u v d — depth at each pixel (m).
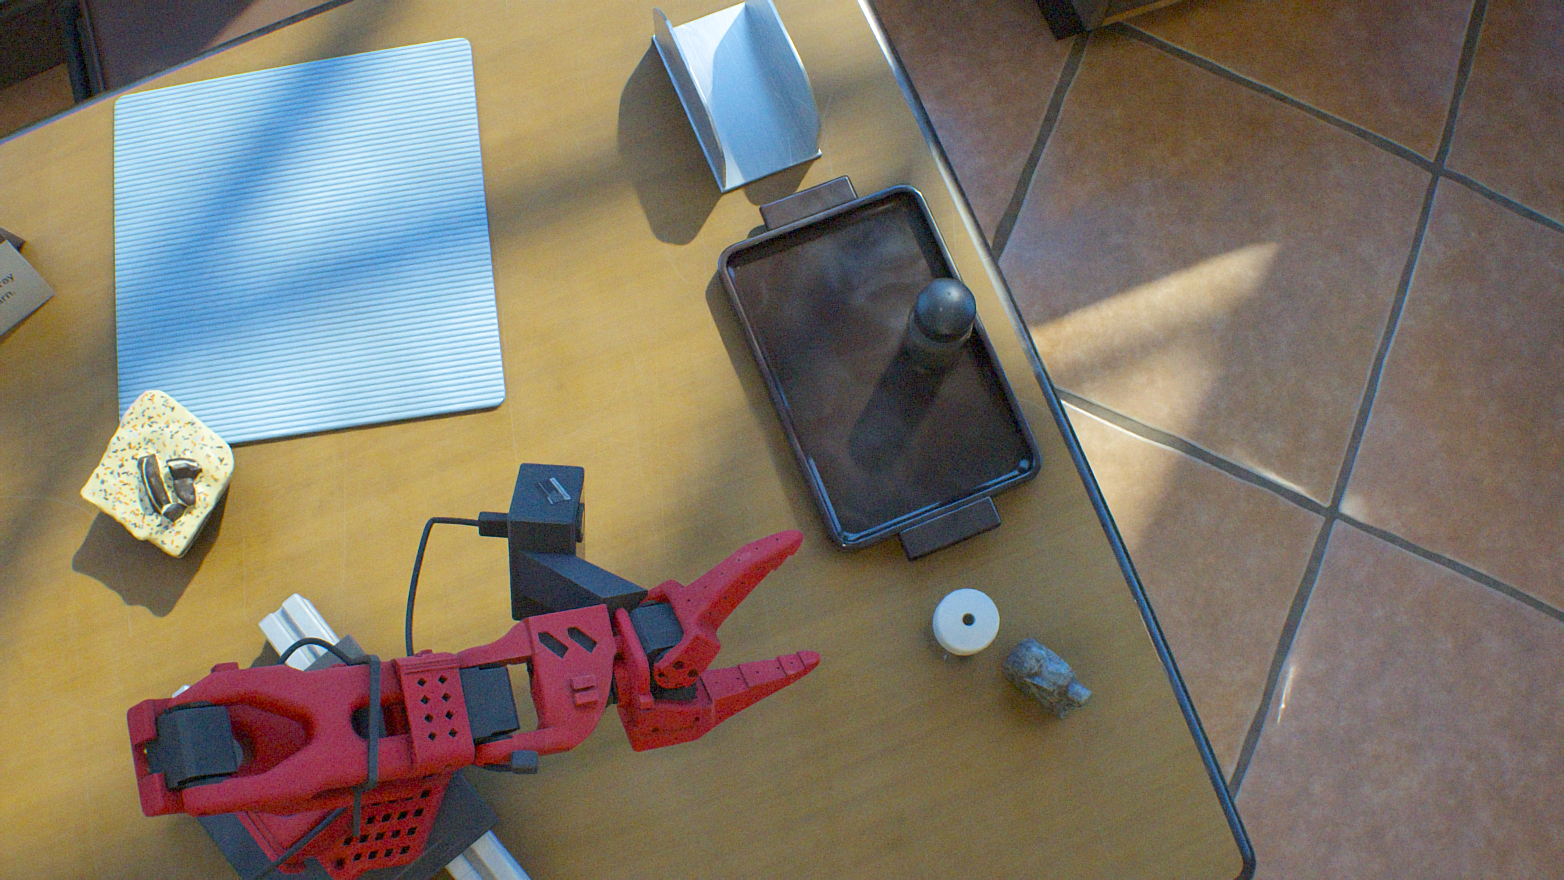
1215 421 1.708
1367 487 1.689
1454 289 1.748
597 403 0.967
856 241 0.988
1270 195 1.777
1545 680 1.631
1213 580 1.664
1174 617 1.654
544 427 0.963
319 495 0.953
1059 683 0.879
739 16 1.031
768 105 1.014
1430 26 1.837
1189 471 1.694
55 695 0.921
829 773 0.911
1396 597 1.657
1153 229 1.765
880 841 0.901
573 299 0.984
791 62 0.968
